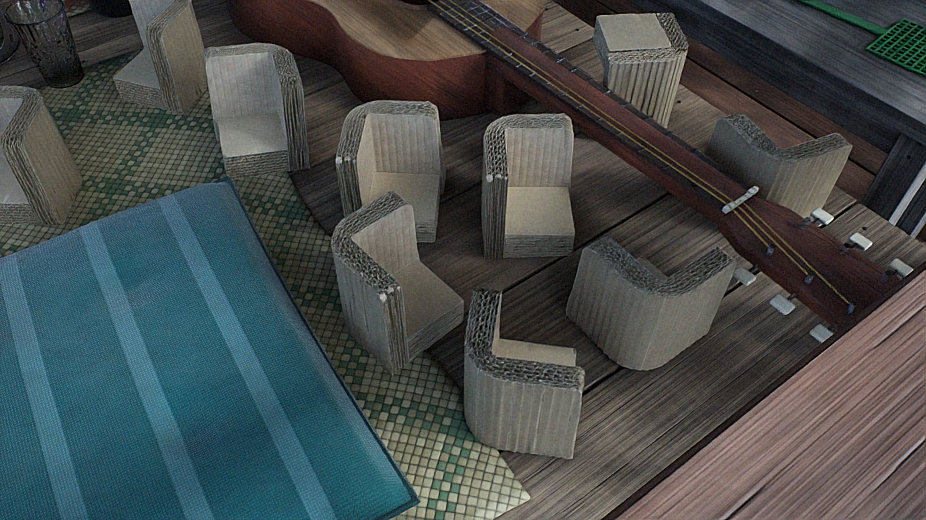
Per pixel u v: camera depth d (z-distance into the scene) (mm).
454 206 823
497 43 854
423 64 853
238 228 722
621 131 747
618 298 630
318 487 547
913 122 896
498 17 892
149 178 848
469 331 574
